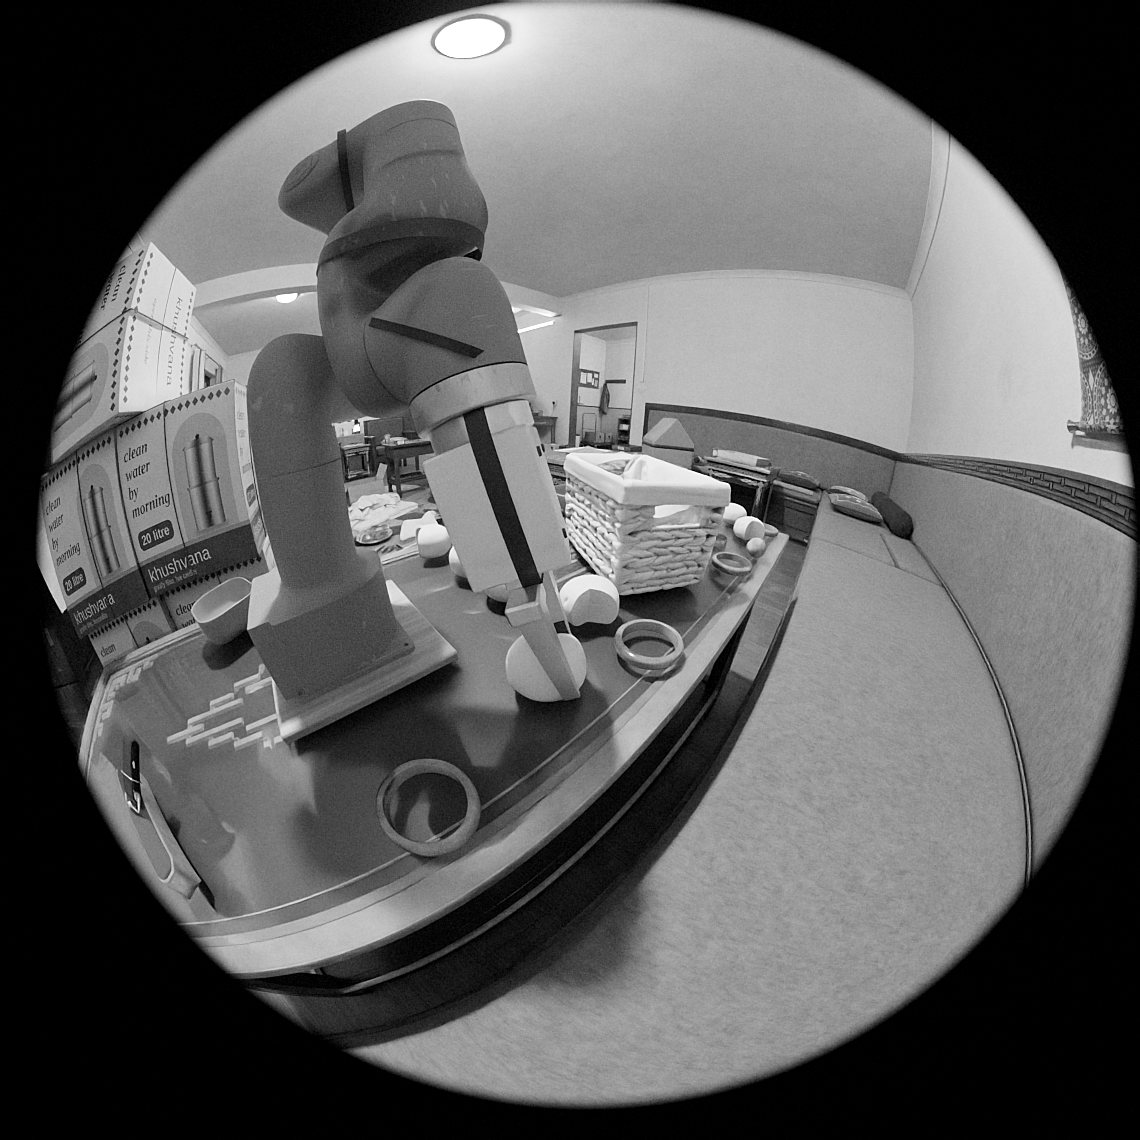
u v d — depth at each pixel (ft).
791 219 3.948
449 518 0.548
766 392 9.173
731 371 9.741
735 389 9.887
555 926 1.121
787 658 1.697
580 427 23.863
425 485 11.401
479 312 0.430
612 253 8.224
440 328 0.418
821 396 7.914
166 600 0.735
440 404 0.469
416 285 0.385
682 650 0.957
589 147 2.910
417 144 0.209
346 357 0.426
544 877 1.253
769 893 0.534
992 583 1.377
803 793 0.883
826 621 2.039
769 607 4.912
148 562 0.551
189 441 0.674
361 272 0.379
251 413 0.421
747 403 9.772
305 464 0.547
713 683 2.788
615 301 11.677
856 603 2.267
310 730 0.535
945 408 3.301
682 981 0.294
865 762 0.923
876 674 1.446
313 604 0.611
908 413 5.954
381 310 0.405
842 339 6.660
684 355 10.692
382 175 0.235
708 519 1.260
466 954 0.800
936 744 0.826
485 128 2.023
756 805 0.886
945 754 0.738
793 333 7.728
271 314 6.905
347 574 0.727
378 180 0.241
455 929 0.829
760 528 1.967
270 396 0.421
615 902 0.626
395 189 0.262
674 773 2.358
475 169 3.342
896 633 1.810
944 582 2.588
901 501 5.544
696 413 10.929
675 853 0.765
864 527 4.820
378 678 0.736
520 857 0.427
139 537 0.476
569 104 1.587
